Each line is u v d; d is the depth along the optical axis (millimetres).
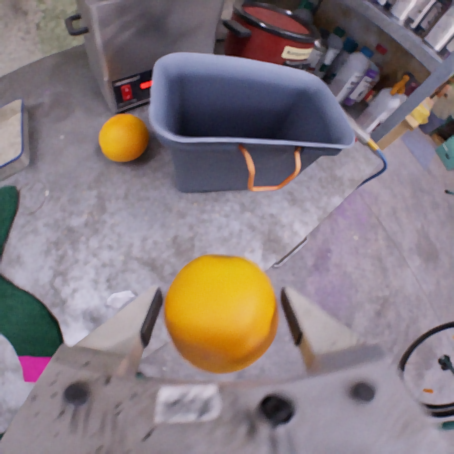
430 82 303
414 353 1122
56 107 290
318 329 78
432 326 1257
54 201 232
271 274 1160
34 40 290
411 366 1071
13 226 201
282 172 271
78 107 301
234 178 267
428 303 1342
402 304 1278
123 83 262
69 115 290
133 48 225
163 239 254
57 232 219
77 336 179
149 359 826
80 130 284
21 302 165
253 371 911
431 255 1574
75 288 200
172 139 150
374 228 1498
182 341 84
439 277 1495
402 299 1296
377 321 1177
